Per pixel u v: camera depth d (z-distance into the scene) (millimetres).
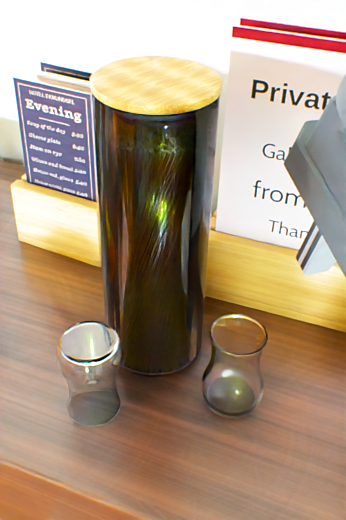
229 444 576
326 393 626
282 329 697
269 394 623
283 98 584
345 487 544
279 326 701
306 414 605
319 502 532
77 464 555
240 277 702
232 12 727
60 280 754
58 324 694
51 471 549
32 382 628
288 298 695
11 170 956
